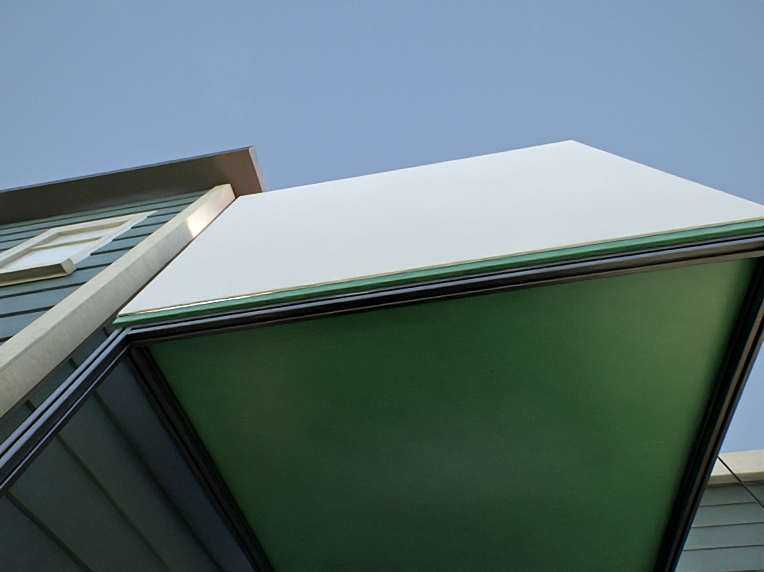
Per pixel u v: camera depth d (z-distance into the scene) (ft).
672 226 2.418
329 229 3.366
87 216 6.148
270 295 2.517
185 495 4.088
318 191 4.561
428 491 3.511
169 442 3.975
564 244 2.436
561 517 3.741
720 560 8.208
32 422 1.884
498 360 2.772
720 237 2.317
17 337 2.792
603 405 3.012
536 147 4.695
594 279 2.455
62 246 5.099
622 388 2.926
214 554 4.432
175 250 4.515
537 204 3.091
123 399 3.450
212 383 2.819
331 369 2.781
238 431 3.073
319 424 3.057
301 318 2.423
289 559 4.011
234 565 4.826
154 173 6.304
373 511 3.643
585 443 3.227
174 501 3.911
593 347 2.728
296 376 2.806
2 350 2.662
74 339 3.015
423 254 2.635
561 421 3.094
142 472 3.560
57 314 3.016
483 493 3.540
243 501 3.519
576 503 3.634
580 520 3.769
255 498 3.502
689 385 2.920
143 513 3.487
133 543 3.353
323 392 2.890
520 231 2.705
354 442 3.170
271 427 3.061
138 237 4.658
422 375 2.828
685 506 3.491
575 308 2.562
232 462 3.254
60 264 3.928
